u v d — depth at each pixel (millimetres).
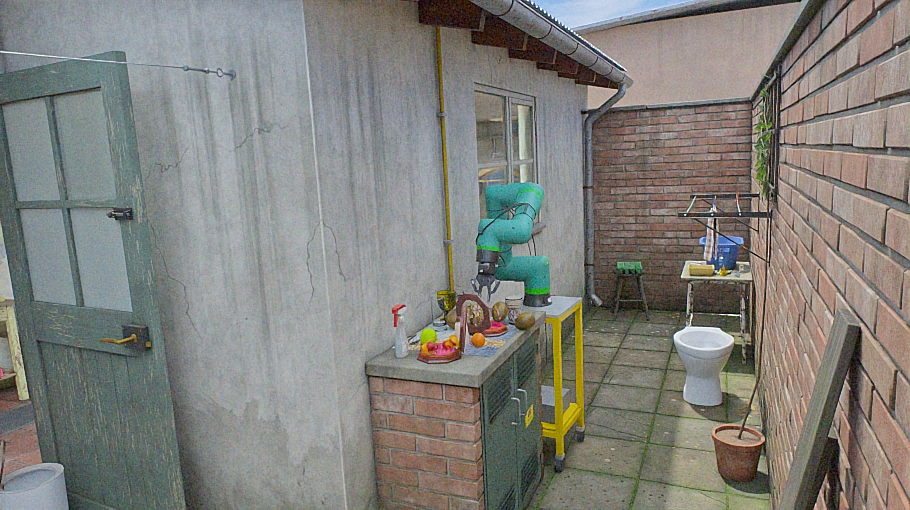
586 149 5722
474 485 2203
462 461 2213
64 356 2530
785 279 2347
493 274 2633
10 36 2518
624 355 4761
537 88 4339
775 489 2540
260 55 2026
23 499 2404
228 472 2426
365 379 2306
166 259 2366
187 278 2337
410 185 2609
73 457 2630
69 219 2351
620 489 2899
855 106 1128
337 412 2148
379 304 2391
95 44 2327
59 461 2690
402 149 2539
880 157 931
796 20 1834
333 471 2201
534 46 3683
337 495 2213
